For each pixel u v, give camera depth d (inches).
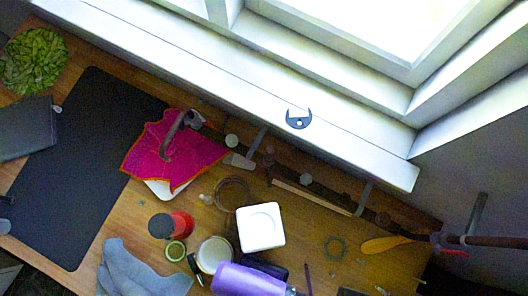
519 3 13.47
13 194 32.99
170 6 25.41
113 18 25.66
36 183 33.30
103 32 25.38
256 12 24.63
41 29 36.18
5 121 34.37
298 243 32.69
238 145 30.76
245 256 30.67
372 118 24.34
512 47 13.42
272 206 24.71
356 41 22.30
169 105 35.41
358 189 33.96
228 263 24.36
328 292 31.76
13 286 62.94
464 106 18.38
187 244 32.44
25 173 33.49
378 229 33.14
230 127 35.09
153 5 25.96
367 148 23.85
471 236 20.85
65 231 32.36
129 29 25.47
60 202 32.96
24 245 31.98
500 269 40.78
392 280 32.10
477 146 17.21
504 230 26.81
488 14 15.07
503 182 19.29
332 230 33.03
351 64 24.07
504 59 14.21
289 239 32.75
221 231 32.78
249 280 23.59
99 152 34.16
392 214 33.49
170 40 25.34
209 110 35.44
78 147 34.22
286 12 22.91
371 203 33.57
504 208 22.70
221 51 25.23
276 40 24.36
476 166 19.27
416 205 32.99
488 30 15.35
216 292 23.61
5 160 33.20
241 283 23.42
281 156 34.53
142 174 32.92
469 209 26.49
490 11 14.87
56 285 63.18
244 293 23.27
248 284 23.43
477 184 21.44
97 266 31.78
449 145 18.68
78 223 32.56
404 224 33.30
